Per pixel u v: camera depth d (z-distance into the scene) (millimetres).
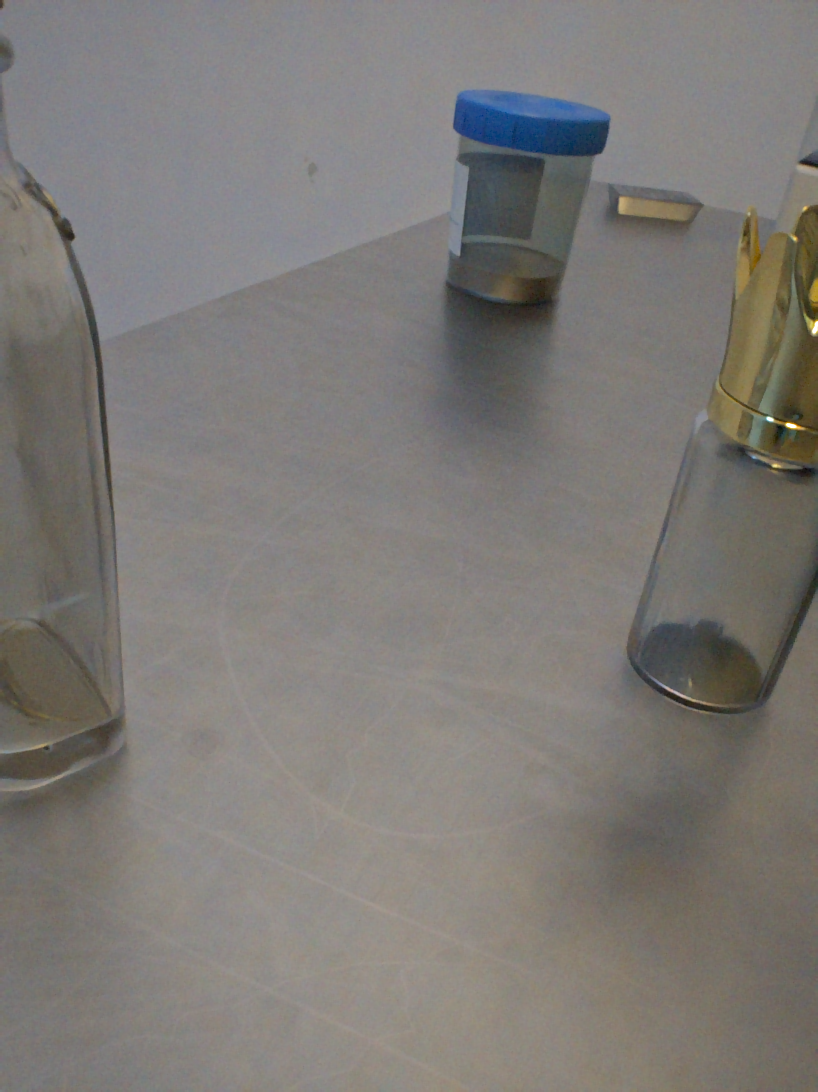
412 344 324
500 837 146
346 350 311
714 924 138
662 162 611
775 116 571
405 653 182
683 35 574
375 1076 113
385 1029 118
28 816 139
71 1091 108
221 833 141
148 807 143
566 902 138
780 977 132
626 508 243
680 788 160
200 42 722
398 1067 115
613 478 256
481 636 189
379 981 124
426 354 317
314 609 190
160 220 814
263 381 282
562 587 208
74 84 792
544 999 124
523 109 338
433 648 184
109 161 811
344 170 715
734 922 138
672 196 549
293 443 250
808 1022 126
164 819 141
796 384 143
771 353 143
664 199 538
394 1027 119
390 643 184
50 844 135
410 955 127
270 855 138
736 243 517
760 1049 122
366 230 729
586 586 209
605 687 180
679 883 143
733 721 177
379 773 155
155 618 181
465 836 146
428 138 674
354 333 326
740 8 554
